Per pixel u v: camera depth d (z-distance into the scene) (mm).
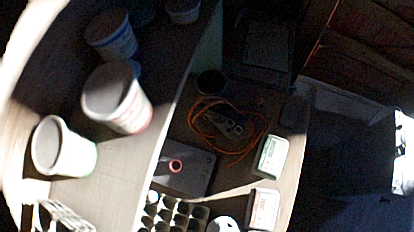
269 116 803
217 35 592
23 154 222
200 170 719
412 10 661
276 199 635
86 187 301
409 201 1387
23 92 205
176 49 391
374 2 780
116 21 299
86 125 340
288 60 887
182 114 807
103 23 300
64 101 317
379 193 782
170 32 407
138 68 345
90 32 295
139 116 300
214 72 772
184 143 769
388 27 878
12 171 193
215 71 766
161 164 725
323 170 1547
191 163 727
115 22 298
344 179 1219
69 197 293
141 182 308
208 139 774
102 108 244
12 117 189
